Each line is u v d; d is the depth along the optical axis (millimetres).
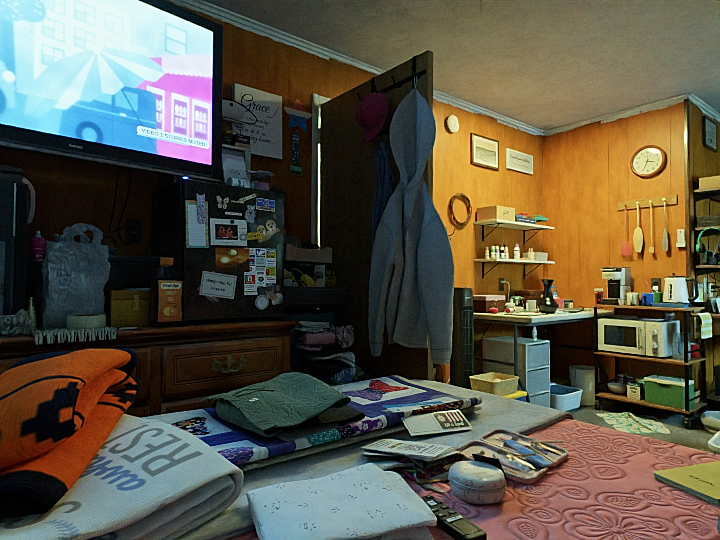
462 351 3302
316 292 2353
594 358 3640
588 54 2942
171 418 1189
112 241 2131
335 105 2730
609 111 3920
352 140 2598
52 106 1639
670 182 3631
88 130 1717
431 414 1251
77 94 1695
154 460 787
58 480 684
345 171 2641
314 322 2215
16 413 704
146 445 829
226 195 1953
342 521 712
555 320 3344
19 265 1569
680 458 1094
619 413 3516
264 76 2629
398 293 2083
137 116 1841
